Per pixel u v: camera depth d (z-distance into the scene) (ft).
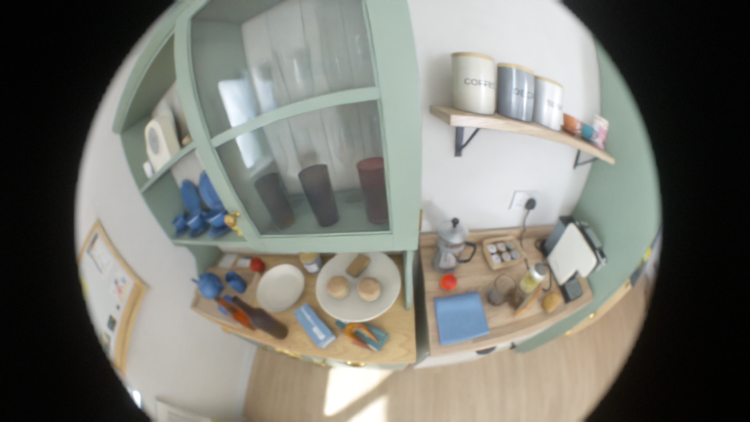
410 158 0.804
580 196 1.493
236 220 1.076
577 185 1.452
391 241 1.184
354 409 2.615
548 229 1.958
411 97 0.617
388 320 1.814
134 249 1.139
